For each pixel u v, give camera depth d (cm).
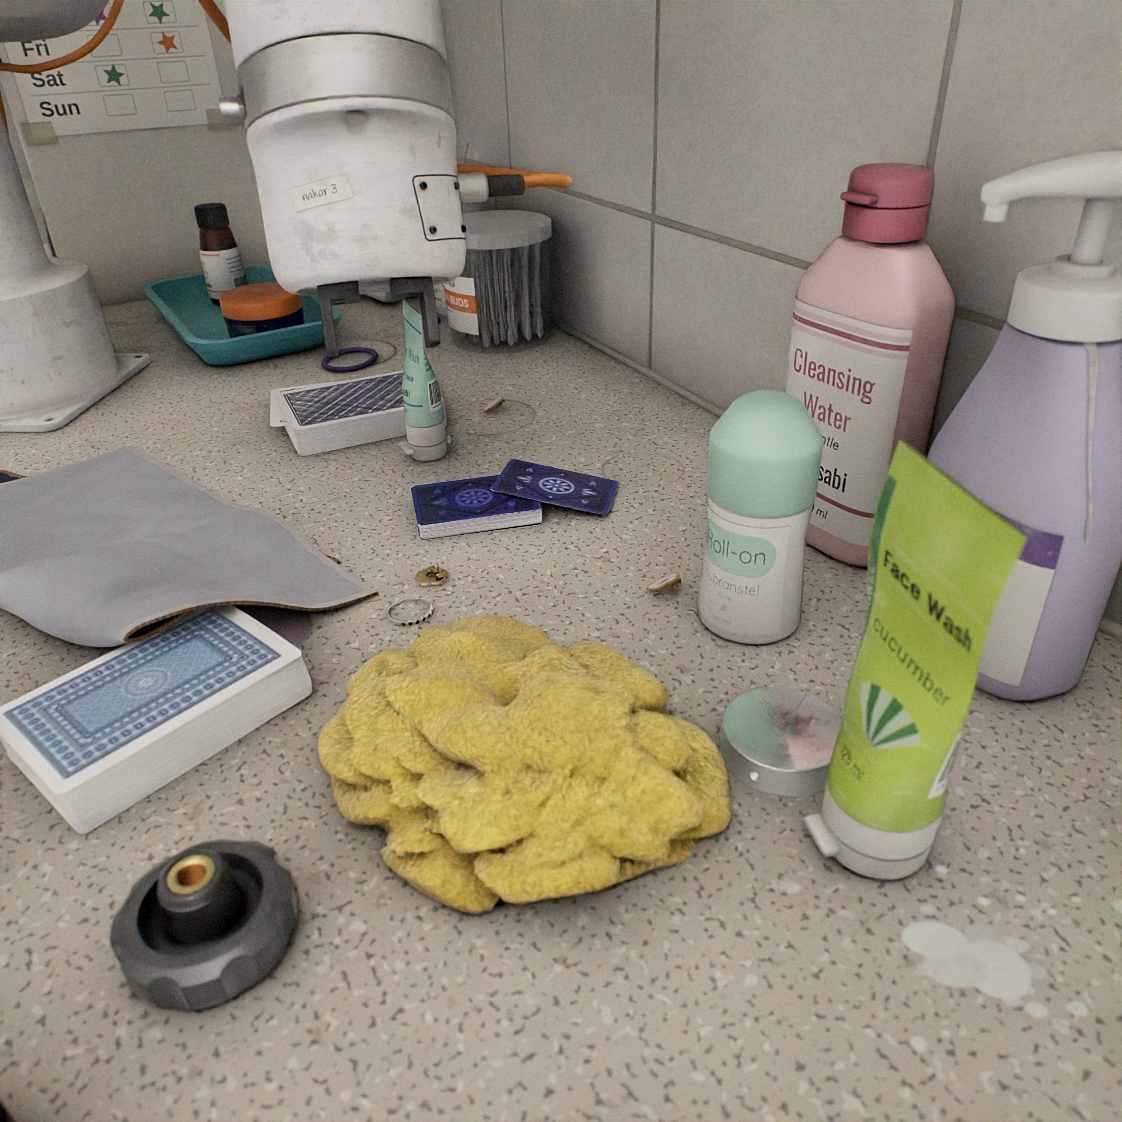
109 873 26.7
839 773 25.1
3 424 55.0
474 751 25.8
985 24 33.1
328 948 24.3
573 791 25.1
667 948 24.0
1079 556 28.2
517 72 65.3
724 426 31.8
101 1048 22.1
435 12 32.3
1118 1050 21.4
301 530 43.8
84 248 76.4
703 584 35.4
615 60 54.2
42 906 25.7
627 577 39.4
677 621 36.5
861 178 33.0
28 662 35.5
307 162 31.6
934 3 34.7
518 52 64.3
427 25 31.7
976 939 24.0
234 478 48.9
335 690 33.5
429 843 25.4
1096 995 22.5
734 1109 20.5
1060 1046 21.5
